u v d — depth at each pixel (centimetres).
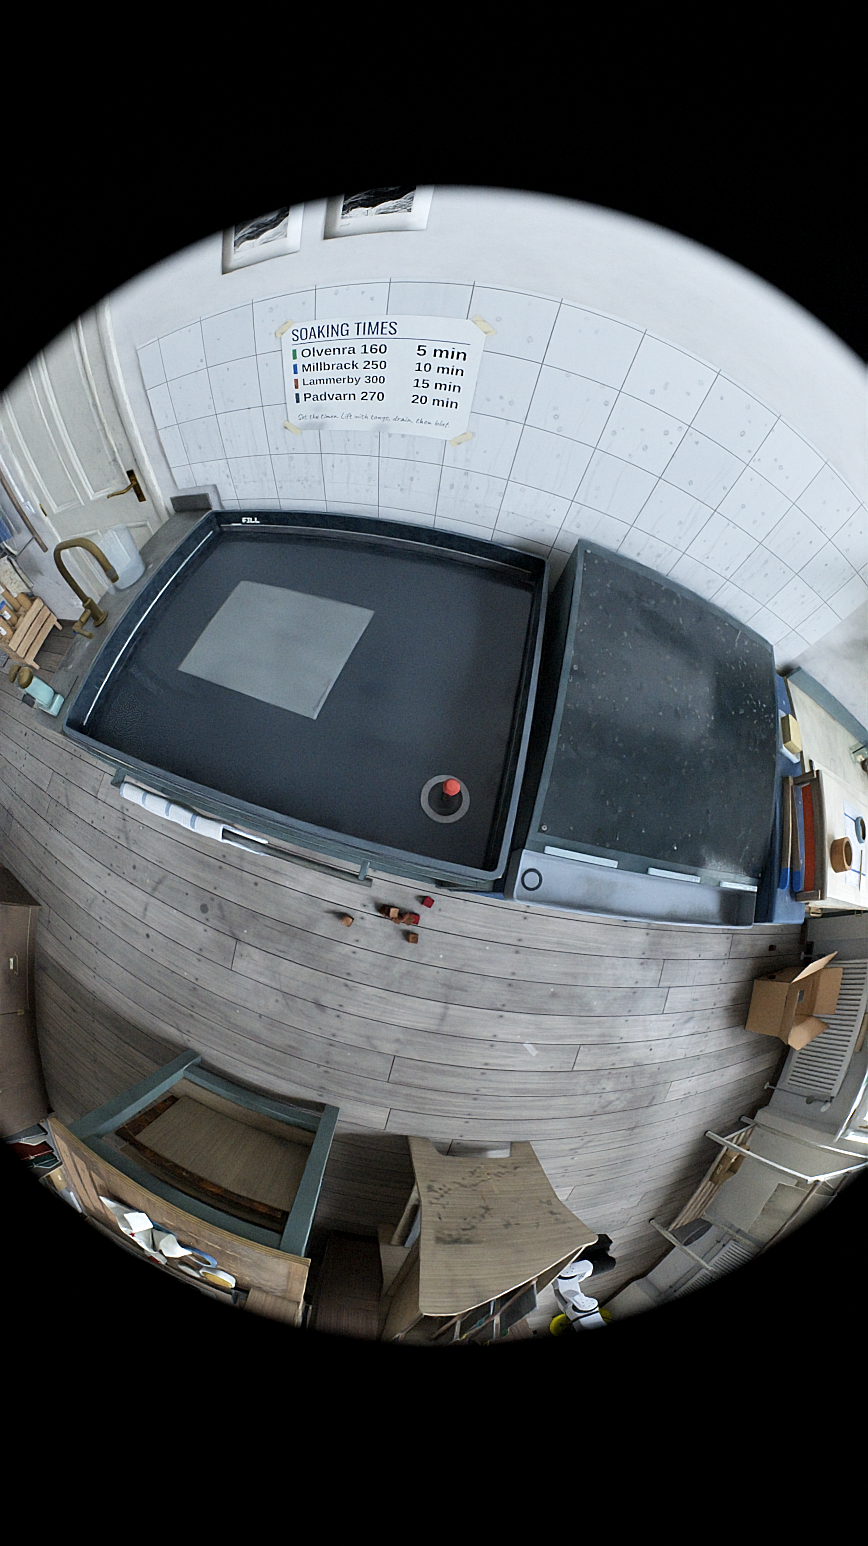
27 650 121.2
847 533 32.2
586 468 54.4
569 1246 29.5
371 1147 91.9
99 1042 81.3
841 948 110.9
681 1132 97.8
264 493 72.4
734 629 67.6
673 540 62.6
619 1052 117.5
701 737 62.7
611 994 127.2
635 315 18.1
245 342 28.0
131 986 98.8
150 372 25.7
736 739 63.6
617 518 63.5
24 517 52.0
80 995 87.7
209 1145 54.0
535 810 58.3
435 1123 100.3
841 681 70.3
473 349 33.9
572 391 38.5
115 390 25.1
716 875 59.5
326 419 51.6
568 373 35.0
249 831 132.1
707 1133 93.7
